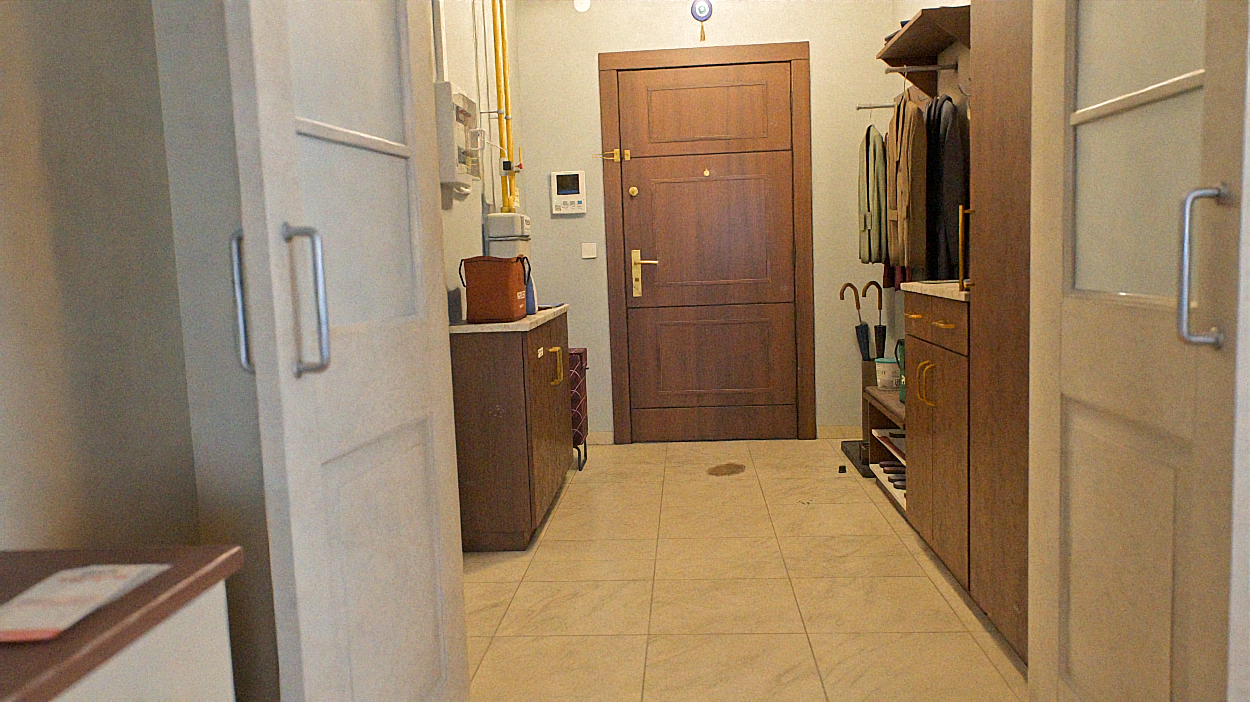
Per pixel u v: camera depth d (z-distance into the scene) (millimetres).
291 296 1379
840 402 5310
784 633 2687
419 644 1832
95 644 879
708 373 5344
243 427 2061
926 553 3323
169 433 1983
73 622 920
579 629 2771
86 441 1712
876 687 2339
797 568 3220
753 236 5242
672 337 5335
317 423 1448
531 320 3539
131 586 1024
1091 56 1685
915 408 3317
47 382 1614
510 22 5019
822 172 5178
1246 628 1292
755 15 5110
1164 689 1480
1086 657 1760
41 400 1598
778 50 5107
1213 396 1310
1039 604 2068
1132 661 1581
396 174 1801
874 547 3410
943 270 3738
